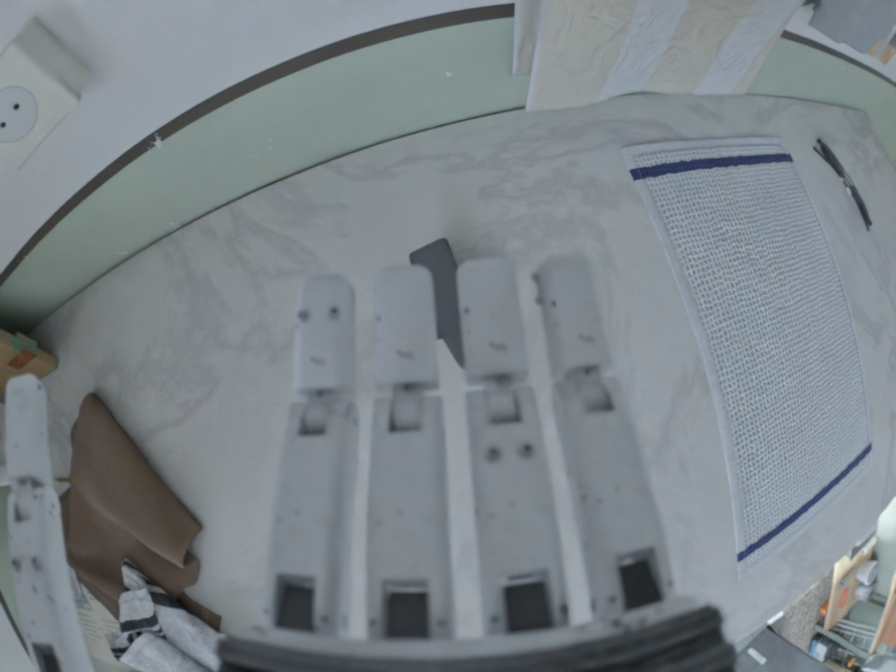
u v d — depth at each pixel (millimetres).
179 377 331
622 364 309
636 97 345
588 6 163
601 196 330
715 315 306
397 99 303
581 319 89
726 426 291
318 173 350
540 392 310
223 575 300
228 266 343
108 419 306
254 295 337
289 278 336
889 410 270
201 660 255
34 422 56
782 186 319
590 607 60
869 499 256
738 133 334
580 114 344
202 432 322
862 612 732
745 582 266
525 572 60
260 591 297
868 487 259
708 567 274
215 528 308
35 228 220
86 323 351
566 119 344
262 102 251
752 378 295
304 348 90
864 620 683
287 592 60
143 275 351
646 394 304
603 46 196
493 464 74
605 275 320
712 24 177
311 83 252
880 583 677
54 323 358
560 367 87
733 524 279
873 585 693
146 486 289
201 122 241
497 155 341
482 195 336
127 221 304
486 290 93
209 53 182
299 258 339
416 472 74
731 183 323
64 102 117
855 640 678
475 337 89
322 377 88
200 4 140
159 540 266
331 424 82
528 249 327
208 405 325
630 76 241
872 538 827
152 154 244
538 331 317
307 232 342
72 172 201
